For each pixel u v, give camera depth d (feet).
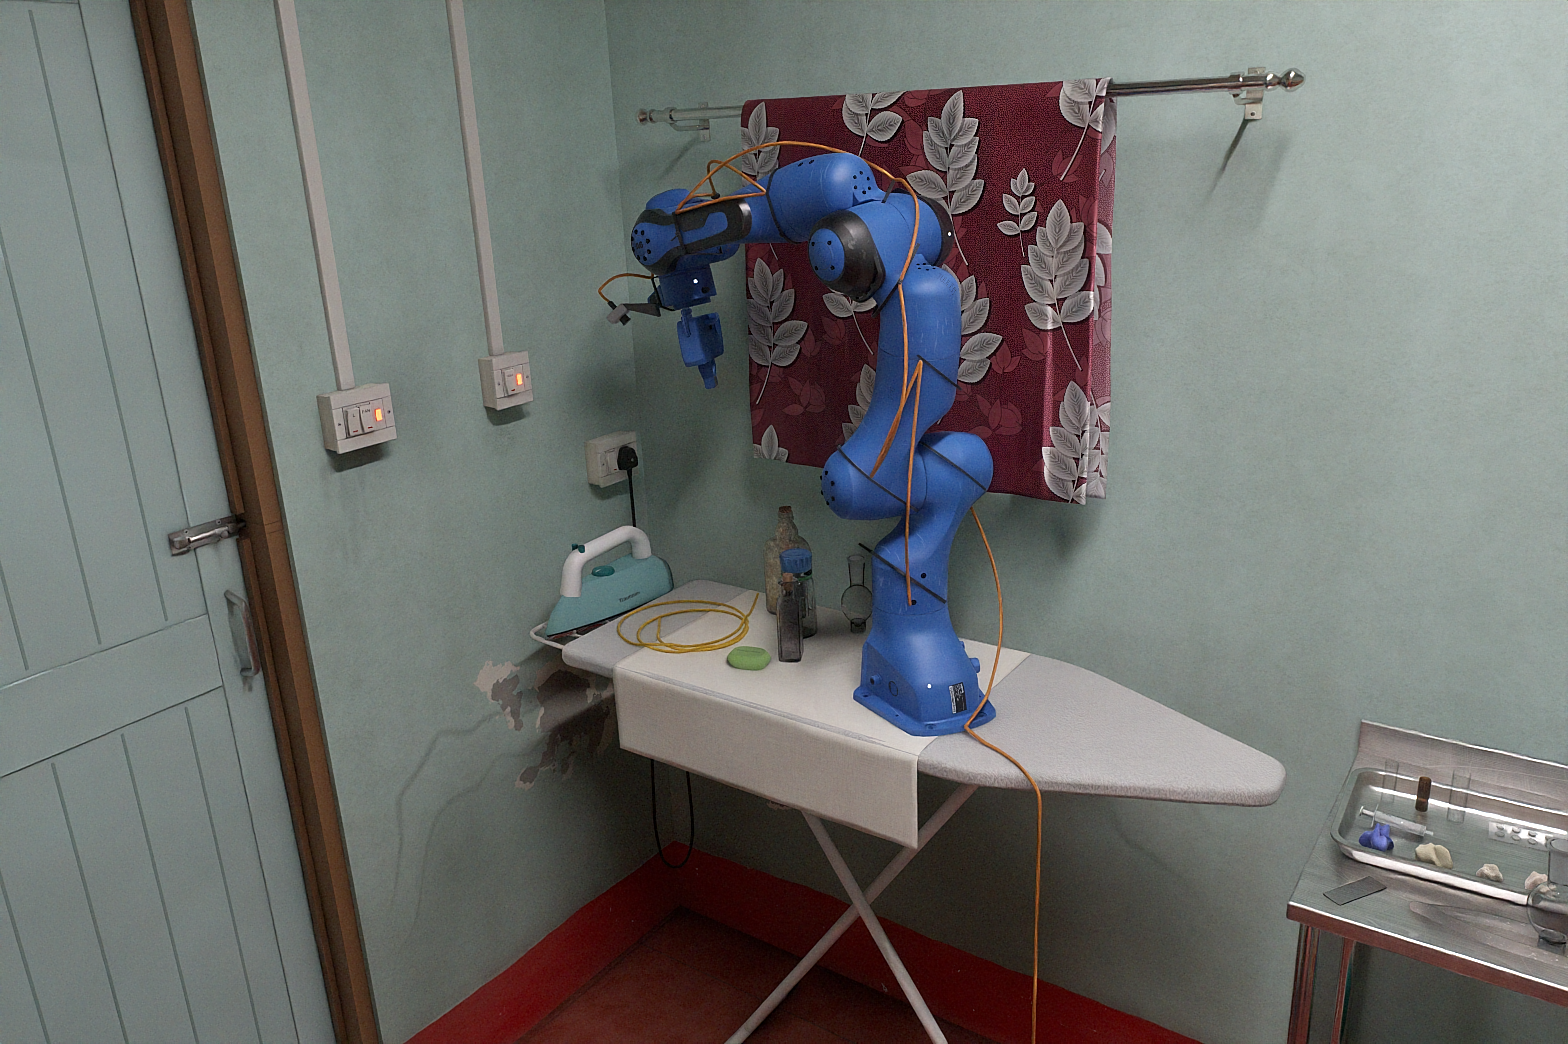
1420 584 5.258
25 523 5.056
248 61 5.282
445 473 6.519
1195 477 5.712
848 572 7.105
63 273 5.035
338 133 5.693
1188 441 5.683
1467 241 4.790
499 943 7.402
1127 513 5.966
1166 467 5.782
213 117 5.191
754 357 6.586
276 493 5.745
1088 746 5.234
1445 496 5.100
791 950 8.344
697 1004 7.902
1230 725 5.964
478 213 6.391
